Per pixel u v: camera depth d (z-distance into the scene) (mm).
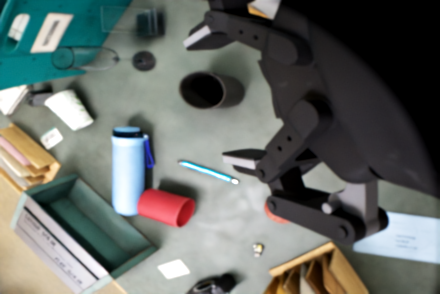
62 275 879
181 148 595
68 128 776
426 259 312
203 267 742
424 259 316
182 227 719
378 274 411
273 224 546
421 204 292
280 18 56
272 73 82
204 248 707
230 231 630
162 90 535
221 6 80
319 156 84
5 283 4724
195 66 453
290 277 523
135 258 769
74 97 654
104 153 748
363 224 77
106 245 895
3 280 4703
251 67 386
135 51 505
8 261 4018
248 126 468
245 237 610
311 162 105
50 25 390
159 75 514
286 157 96
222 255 680
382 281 408
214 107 402
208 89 468
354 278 436
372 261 413
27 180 923
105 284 748
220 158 549
